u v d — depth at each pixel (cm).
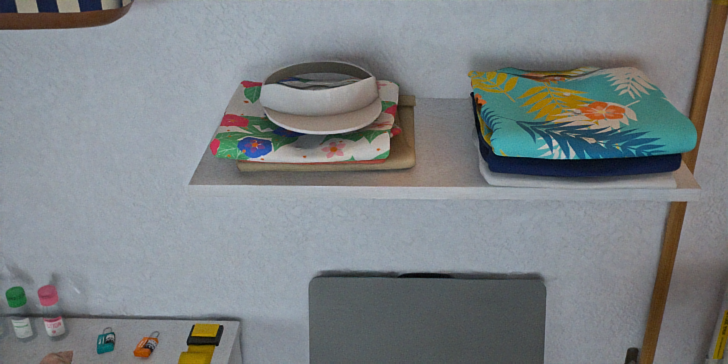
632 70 113.3
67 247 146.5
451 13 120.4
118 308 153.1
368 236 141.5
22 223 144.4
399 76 126.0
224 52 125.7
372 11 121.0
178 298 151.0
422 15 120.9
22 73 129.5
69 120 133.3
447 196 102.1
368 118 100.8
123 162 136.8
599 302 145.9
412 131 113.4
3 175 139.5
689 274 141.7
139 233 144.0
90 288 151.1
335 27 122.6
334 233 141.6
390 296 142.3
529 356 142.6
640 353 151.3
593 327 148.8
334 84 118.7
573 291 145.0
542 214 137.2
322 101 102.6
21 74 129.6
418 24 121.6
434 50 123.5
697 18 118.7
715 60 117.0
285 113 104.6
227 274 147.5
